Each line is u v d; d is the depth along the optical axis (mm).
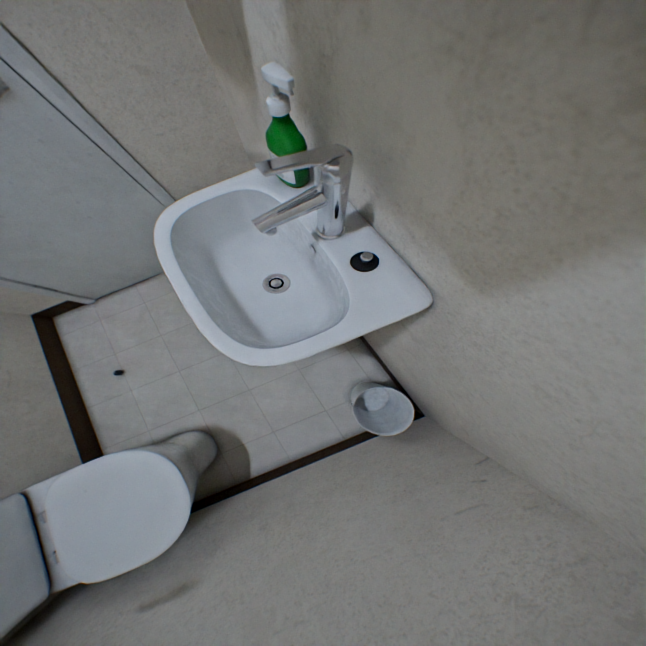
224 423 1139
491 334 298
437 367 527
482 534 418
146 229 1019
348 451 952
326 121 323
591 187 139
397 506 561
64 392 1169
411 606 355
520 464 462
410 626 333
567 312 197
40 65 489
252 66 410
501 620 302
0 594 593
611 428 229
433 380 606
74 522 670
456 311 333
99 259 1079
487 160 178
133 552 642
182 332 1272
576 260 168
